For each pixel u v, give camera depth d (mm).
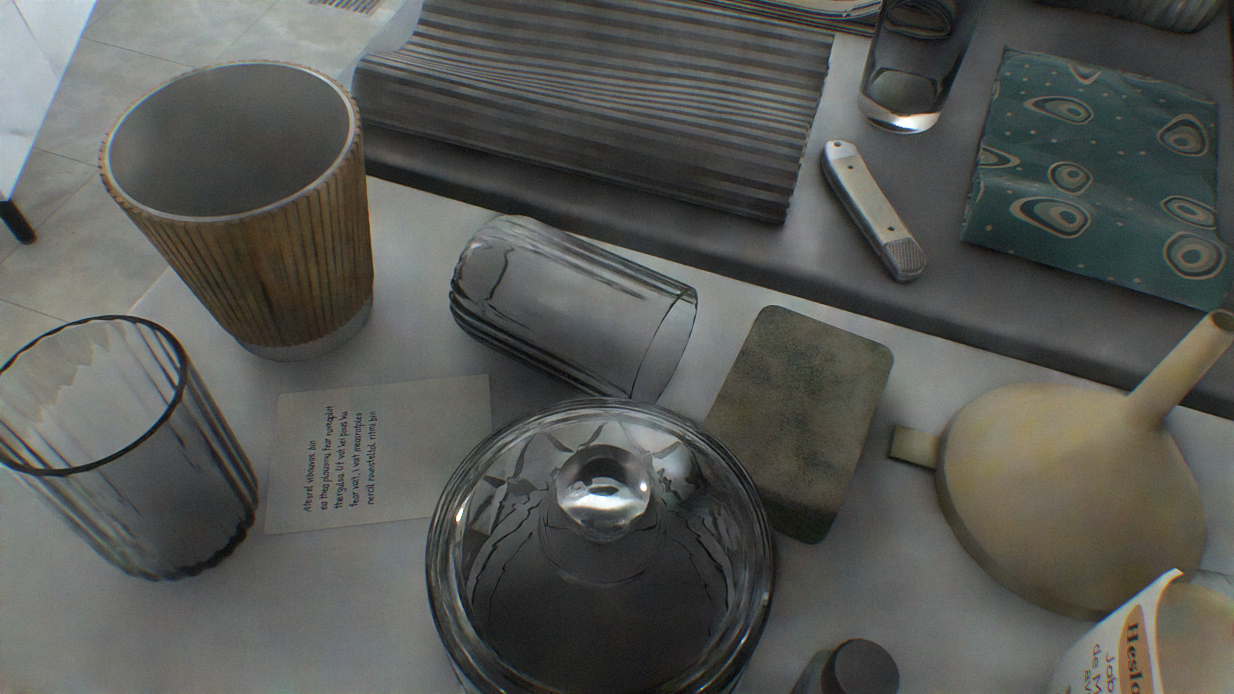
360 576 369
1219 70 593
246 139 419
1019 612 367
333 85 386
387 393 423
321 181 351
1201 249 460
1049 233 472
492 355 438
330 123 404
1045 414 372
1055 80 570
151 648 349
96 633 352
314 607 361
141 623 355
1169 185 515
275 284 376
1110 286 476
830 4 614
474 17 562
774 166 470
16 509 383
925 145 540
